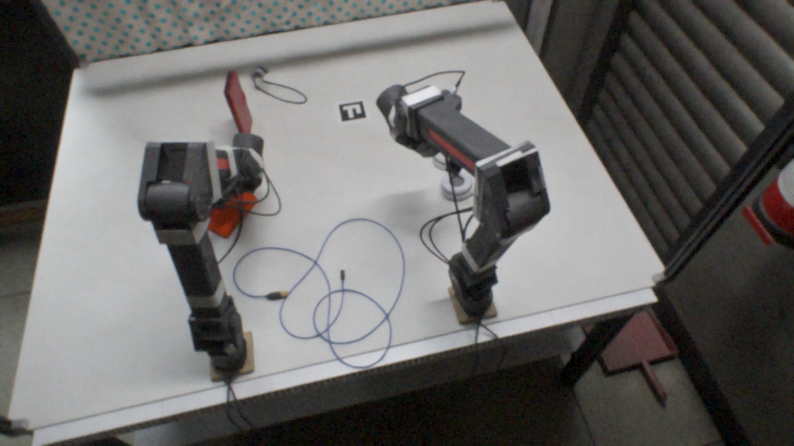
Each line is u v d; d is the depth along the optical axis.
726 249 1.414
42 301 1.083
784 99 1.186
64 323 1.054
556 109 1.372
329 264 1.119
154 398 0.964
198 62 1.513
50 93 1.778
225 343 0.929
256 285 1.093
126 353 1.015
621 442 1.584
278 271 1.111
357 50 1.529
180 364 1.000
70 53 1.464
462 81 1.442
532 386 1.686
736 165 1.324
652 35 1.593
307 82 1.453
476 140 0.731
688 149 1.533
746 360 1.417
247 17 1.531
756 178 0.795
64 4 1.384
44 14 1.362
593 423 1.617
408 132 0.869
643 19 1.629
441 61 1.492
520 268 1.103
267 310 1.060
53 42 1.636
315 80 1.458
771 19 1.166
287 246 1.147
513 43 1.532
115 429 0.950
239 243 1.154
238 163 0.957
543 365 1.724
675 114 1.543
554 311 1.049
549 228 1.159
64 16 1.407
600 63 1.865
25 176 2.049
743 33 1.247
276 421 1.416
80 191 1.248
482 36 1.554
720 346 1.511
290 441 1.606
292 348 1.013
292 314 1.054
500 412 1.642
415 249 1.135
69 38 1.453
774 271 1.267
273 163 1.286
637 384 1.682
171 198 0.733
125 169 1.285
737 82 1.293
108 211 1.212
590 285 1.077
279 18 1.555
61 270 1.124
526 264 1.108
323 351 1.008
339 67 1.487
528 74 1.453
